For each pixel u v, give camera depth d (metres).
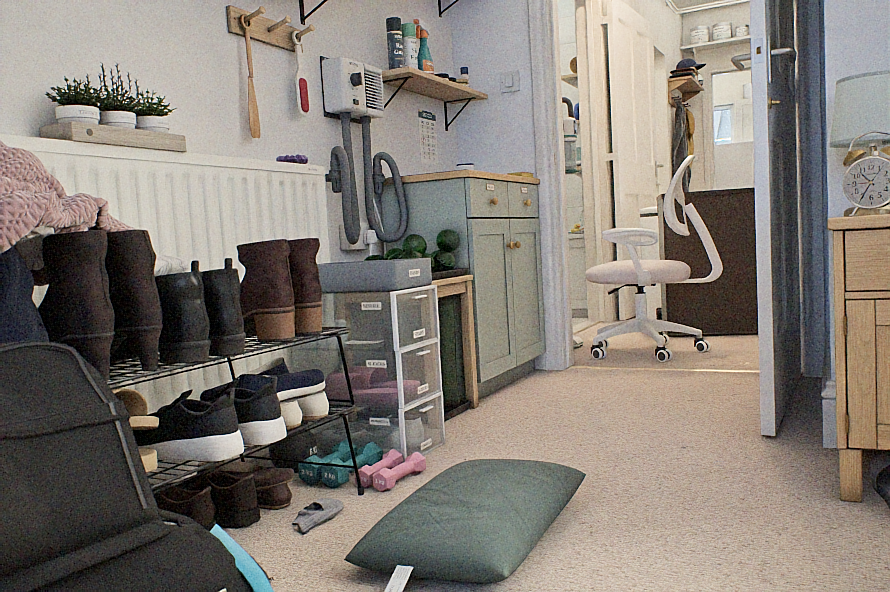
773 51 1.948
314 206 2.230
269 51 2.213
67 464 0.777
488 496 1.364
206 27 1.991
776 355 2.038
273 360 1.793
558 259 3.159
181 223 1.763
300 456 1.920
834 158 1.831
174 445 1.347
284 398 1.601
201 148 1.968
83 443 0.802
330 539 1.493
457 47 3.271
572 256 5.055
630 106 4.918
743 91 9.825
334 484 1.800
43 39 1.577
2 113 1.497
